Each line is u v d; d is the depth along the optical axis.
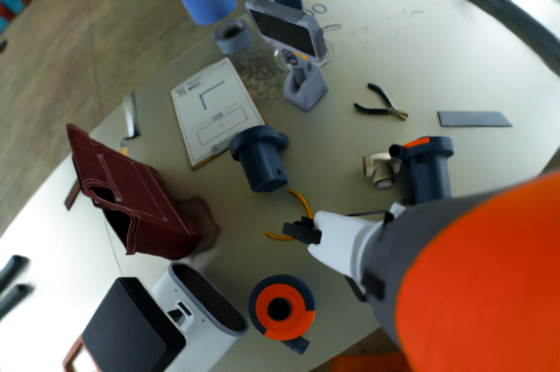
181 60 0.755
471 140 0.467
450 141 0.388
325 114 0.566
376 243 0.146
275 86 0.624
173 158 0.629
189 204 0.575
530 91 0.457
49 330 0.564
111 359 0.261
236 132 0.588
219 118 0.627
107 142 0.723
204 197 0.571
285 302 0.343
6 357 0.577
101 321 0.282
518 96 0.463
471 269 0.064
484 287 0.056
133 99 0.660
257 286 0.372
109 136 0.729
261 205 0.534
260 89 0.632
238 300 0.481
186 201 0.580
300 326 0.337
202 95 0.669
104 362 0.262
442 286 0.075
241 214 0.538
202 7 1.860
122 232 0.423
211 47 0.739
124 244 0.393
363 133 0.531
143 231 0.383
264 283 0.370
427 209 0.123
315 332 0.429
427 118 0.506
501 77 0.488
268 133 0.482
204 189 0.578
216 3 1.866
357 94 0.564
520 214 0.057
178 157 0.626
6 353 0.583
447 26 0.571
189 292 0.403
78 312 0.558
